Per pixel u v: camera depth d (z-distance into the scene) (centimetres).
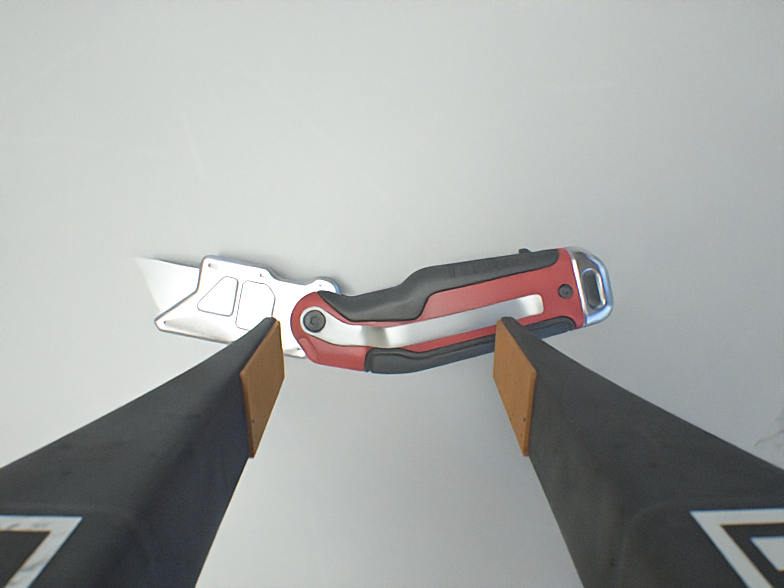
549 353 11.1
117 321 18.3
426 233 18.3
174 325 17.0
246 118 18.1
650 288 18.5
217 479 8.8
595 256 17.0
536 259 16.6
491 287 16.4
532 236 18.4
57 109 18.0
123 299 18.3
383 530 18.7
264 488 18.6
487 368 18.5
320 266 18.3
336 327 16.3
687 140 18.3
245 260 18.3
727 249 18.5
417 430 18.6
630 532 6.3
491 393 18.6
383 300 16.4
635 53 18.2
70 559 5.3
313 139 18.2
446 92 18.2
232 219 18.2
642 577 5.9
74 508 6.0
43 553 5.3
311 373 18.5
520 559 18.8
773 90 18.3
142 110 18.1
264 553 18.7
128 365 18.4
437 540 18.8
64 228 18.2
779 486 6.4
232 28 18.0
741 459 7.0
